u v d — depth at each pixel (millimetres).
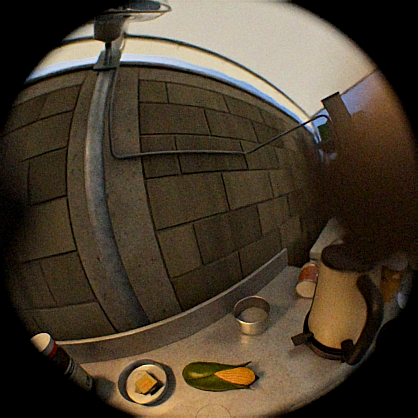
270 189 779
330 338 98
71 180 304
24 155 181
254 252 661
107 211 284
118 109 390
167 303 423
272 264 433
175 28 344
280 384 77
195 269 503
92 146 252
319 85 878
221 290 545
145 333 209
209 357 182
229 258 581
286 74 795
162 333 228
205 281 512
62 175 285
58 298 219
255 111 841
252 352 174
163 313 408
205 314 289
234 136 679
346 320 88
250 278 374
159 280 424
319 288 159
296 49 477
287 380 80
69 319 217
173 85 523
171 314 422
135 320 257
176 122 517
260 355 160
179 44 452
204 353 195
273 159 848
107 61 224
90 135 248
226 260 572
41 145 226
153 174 456
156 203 454
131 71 407
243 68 732
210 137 595
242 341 213
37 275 190
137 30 277
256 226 684
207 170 567
